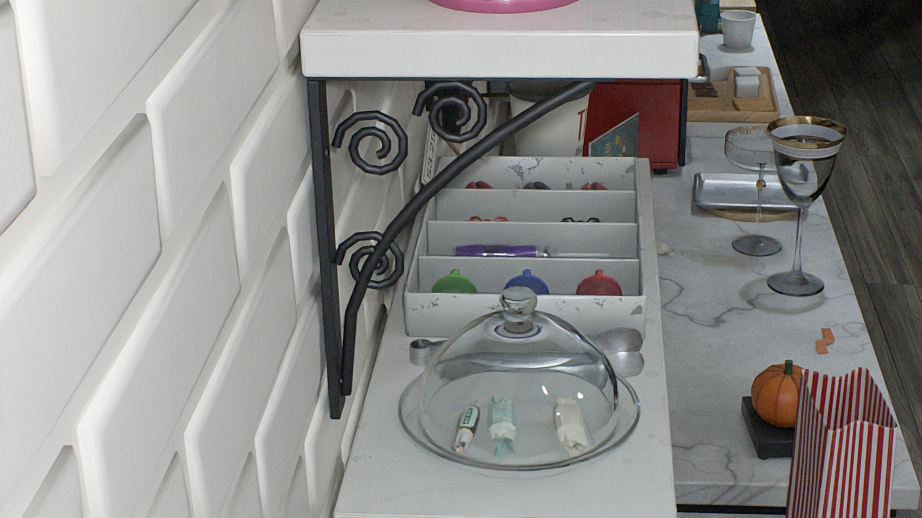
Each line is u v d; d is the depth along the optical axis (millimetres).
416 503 898
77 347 453
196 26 601
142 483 522
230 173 662
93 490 477
